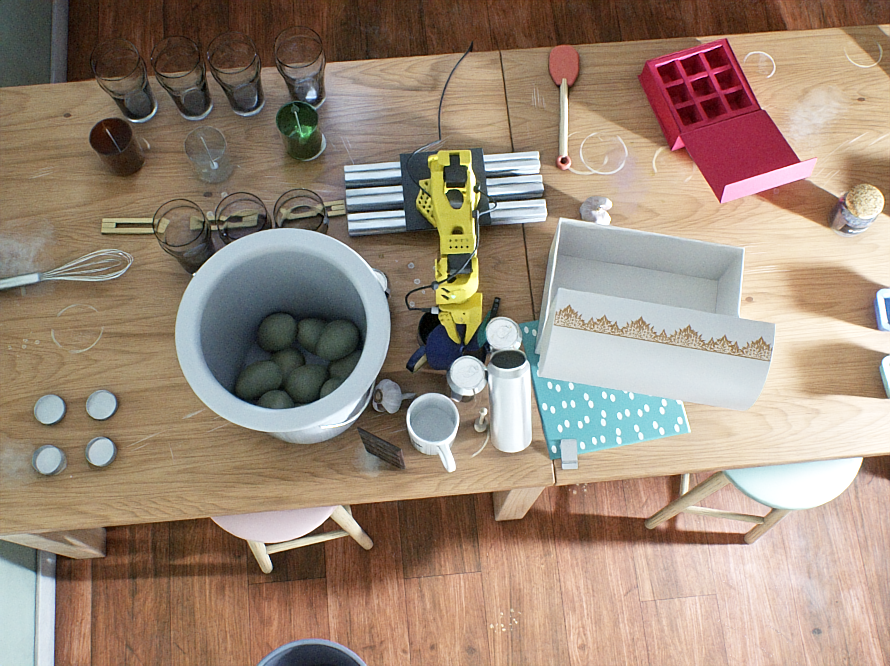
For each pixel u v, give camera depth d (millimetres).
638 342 1368
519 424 1579
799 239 1771
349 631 2424
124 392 1672
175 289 1727
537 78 1861
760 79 1867
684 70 1865
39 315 1710
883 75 1874
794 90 1861
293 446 1648
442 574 2467
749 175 1709
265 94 1843
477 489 1632
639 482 2542
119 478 1629
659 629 2435
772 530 2510
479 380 1559
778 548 2497
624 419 1668
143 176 1791
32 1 2665
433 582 2461
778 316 1727
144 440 1648
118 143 1803
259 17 2938
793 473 1918
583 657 2413
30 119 1822
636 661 2412
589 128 1831
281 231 1433
